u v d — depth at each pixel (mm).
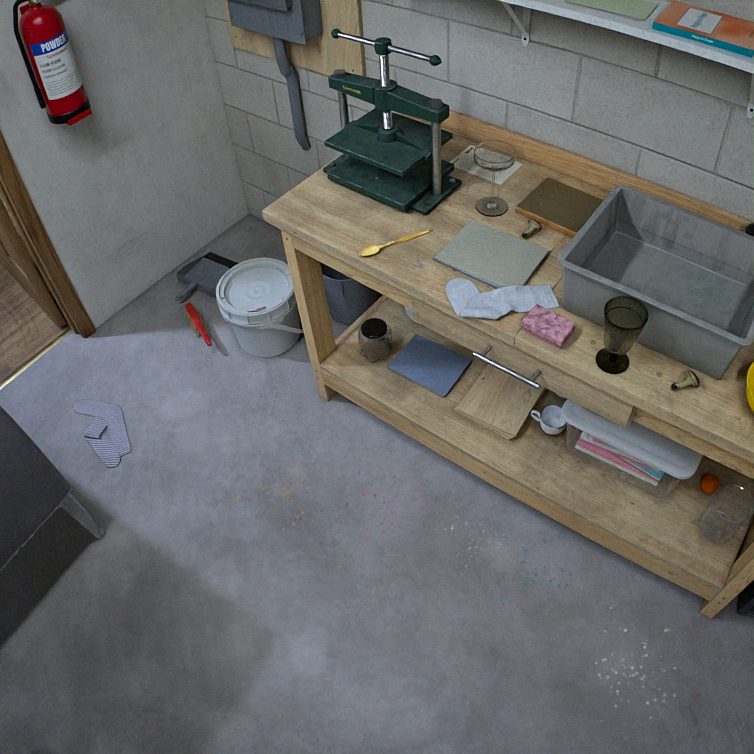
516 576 1803
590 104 1656
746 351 1335
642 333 1327
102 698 1466
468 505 1981
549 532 1907
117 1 2024
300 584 1777
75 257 2303
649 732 1440
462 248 1565
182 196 2669
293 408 2253
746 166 1488
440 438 1928
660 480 1798
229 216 2966
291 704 1510
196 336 2495
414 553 1860
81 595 1692
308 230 1635
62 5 1852
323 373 2149
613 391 1292
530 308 1432
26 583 1697
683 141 1556
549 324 1364
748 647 1594
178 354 2425
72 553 1793
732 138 1470
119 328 2518
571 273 1340
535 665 1601
